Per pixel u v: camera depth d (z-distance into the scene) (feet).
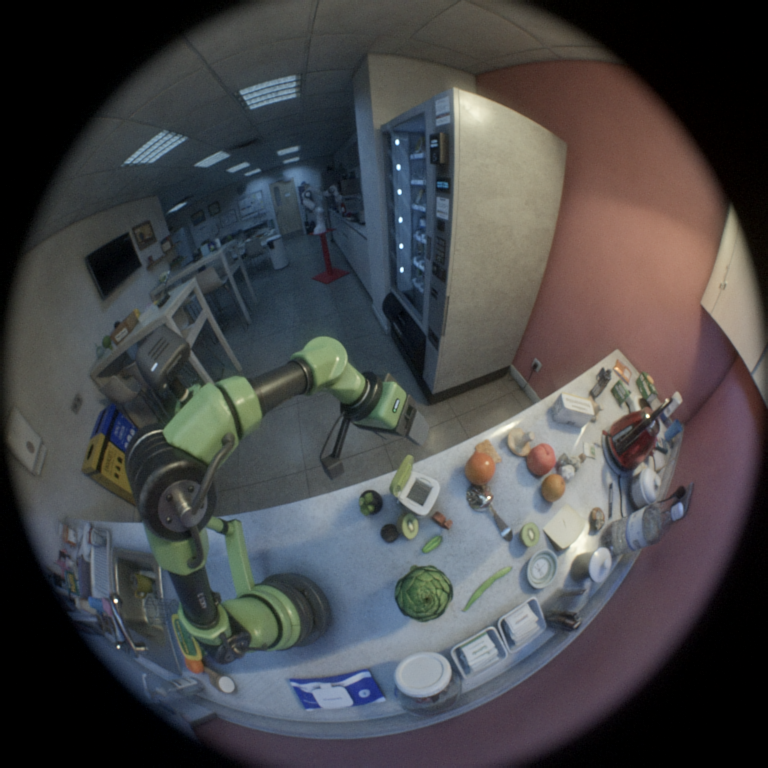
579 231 2.557
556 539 1.170
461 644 0.756
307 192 7.628
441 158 1.916
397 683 0.517
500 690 0.400
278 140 6.750
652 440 1.016
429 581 0.942
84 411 2.051
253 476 4.603
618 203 1.450
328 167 15.265
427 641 0.897
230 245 7.080
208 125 2.270
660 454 1.280
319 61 1.404
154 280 5.952
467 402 5.655
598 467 1.505
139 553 0.961
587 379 2.242
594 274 2.644
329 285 10.630
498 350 5.009
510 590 1.053
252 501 4.199
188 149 2.896
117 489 2.400
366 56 1.443
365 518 1.561
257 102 2.412
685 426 1.119
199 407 0.376
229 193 13.996
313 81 2.248
